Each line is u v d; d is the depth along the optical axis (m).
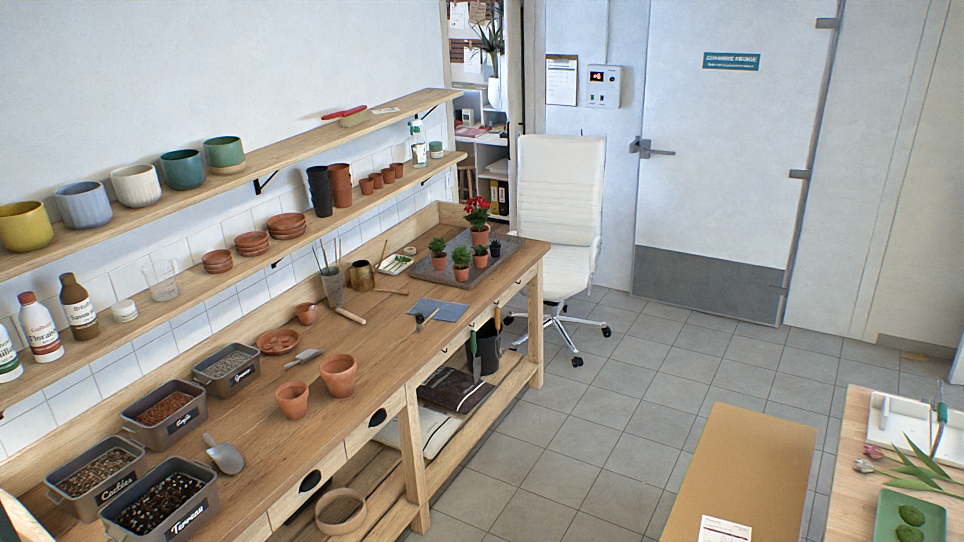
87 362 1.894
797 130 3.696
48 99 1.876
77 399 2.121
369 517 2.798
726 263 4.223
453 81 6.256
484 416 3.343
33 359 1.892
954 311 3.752
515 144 4.581
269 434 2.196
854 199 3.771
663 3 3.771
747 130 3.828
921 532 1.707
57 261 1.985
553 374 3.935
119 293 2.173
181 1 2.163
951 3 3.198
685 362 3.973
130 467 1.949
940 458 1.921
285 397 2.278
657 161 4.175
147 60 2.103
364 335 2.715
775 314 4.201
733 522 2.135
